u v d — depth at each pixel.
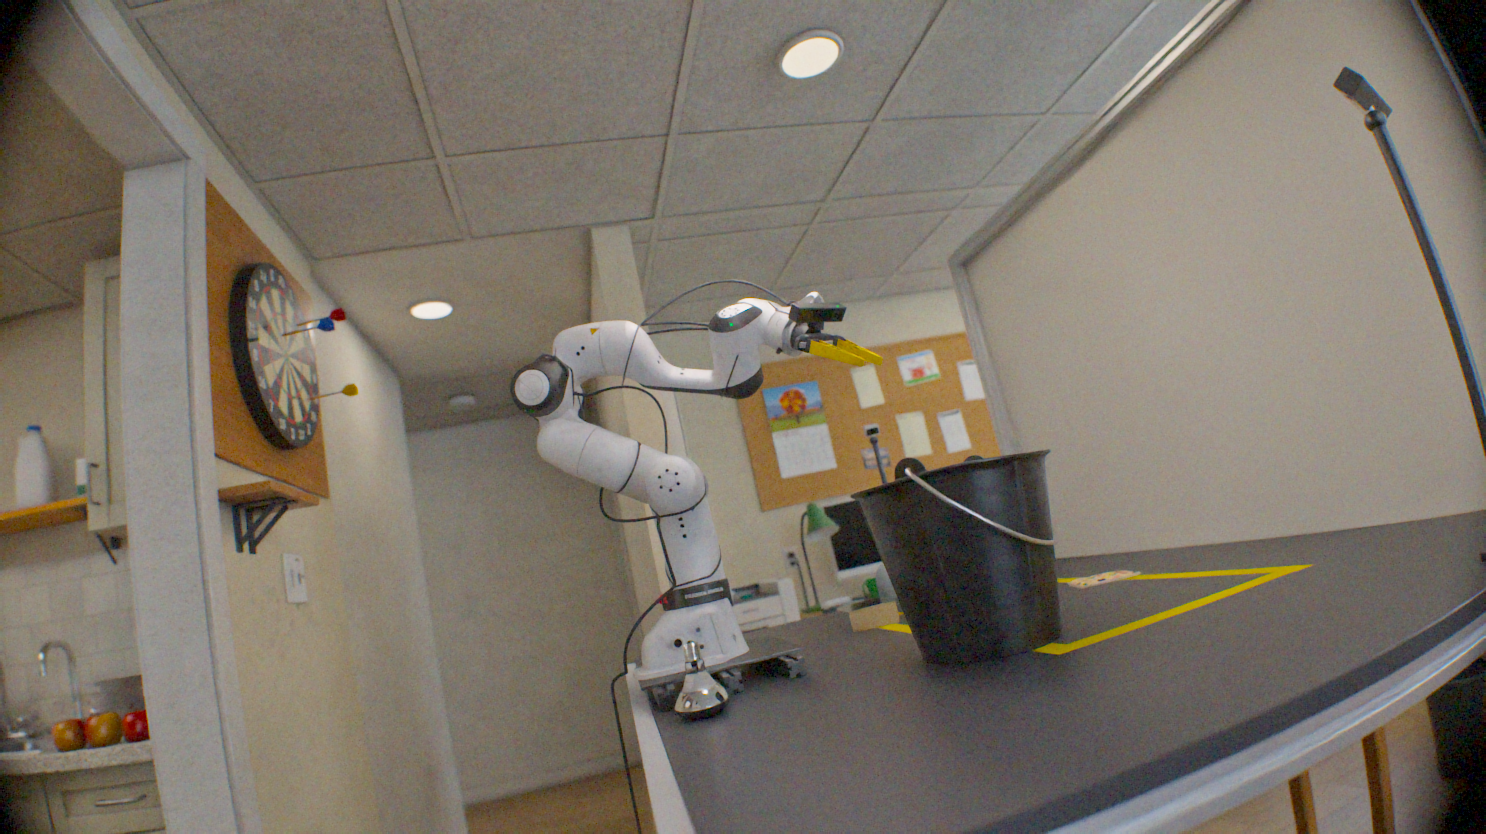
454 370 3.320
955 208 2.745
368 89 1.460
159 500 1.183
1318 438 1.233
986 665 0.929
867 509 1.070
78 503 1.651
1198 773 0.497
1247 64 1.220
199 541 1.190
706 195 2.250
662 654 1.275
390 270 2.254
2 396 1.828
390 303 2.483
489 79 1.528
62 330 1.905
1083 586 1.383
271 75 1.340
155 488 1.186
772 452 3.336
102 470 1.576
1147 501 1.714
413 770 2.301
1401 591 0.692
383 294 2.403
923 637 1.023
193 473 1.210
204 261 1.345
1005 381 2.228
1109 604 1.142
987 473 0.953
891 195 2.516
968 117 2.099
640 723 1.070
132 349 1.226
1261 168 1.246
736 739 0.839
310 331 1.978
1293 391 1.271
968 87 1.947
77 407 1.873
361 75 1.414
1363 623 0.633
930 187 2.523
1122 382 1.733
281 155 1.586
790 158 2.139
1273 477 1.346
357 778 1.728
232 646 1.214
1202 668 0.661
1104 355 1.779
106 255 1.745
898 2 1.557
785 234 2.656
